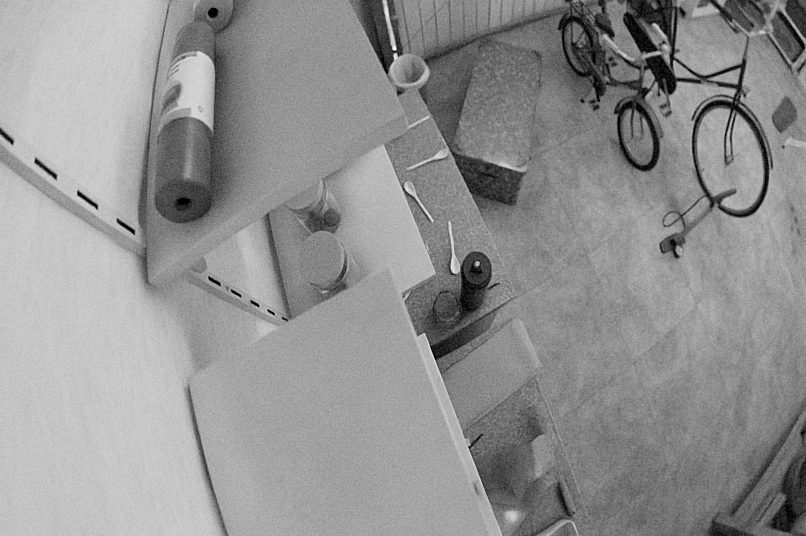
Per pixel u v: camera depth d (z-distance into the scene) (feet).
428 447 0.727
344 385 0.789
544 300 6.045
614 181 6.460
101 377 0.549
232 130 0.889
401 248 1.924
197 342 1.016
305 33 0.961
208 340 1.088
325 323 0.835
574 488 2.640
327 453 0.749
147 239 0.840
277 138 0.849
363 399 0.775
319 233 1.626
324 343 0.822
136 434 0.599
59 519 0.286
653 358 5.418
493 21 7.655
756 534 2.790
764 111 6.371
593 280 6.001
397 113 0.814
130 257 0.788
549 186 6.618
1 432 0.226
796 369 4.459
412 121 3.845
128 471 0.524
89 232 0.628
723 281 5.492
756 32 3.152
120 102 0.857
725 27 7.426
